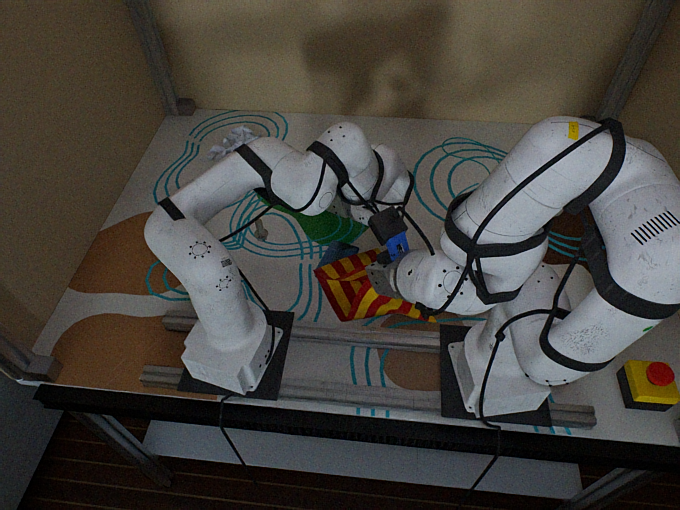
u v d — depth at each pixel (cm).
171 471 155.6
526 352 56.7
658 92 107.0
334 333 90.0
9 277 85.7
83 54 101.6
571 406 80.1
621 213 44.0
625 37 113.5
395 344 89.2
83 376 88.8
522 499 148.0
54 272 97.6
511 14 112.3
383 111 136.6
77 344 93.1
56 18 92.7
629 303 43.3
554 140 43.8
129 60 119.5
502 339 67.3
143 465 132.9
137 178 123.5
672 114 101.0
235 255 106.5
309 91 134.2
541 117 132.5
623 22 110.9
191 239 66.8
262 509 147.9
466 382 78.6
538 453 80.0
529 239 51.6
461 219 53.2
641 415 81.9
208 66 131.5
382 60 124.7
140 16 119.3
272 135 133.6
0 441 133.7
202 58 129.8
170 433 140.2
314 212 74.3
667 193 42.6
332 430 81.9
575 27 113.0
